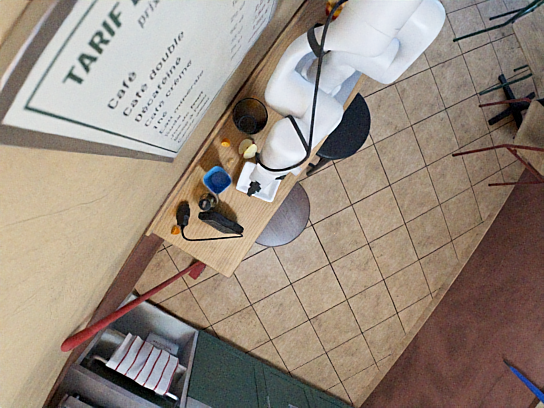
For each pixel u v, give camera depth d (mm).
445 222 2155
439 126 2039
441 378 1777
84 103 169
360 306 2148
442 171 2092
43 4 100
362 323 2171
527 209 1915
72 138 181
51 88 133
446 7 1922
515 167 2187
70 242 330
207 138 819
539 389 1248
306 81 500
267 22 502
